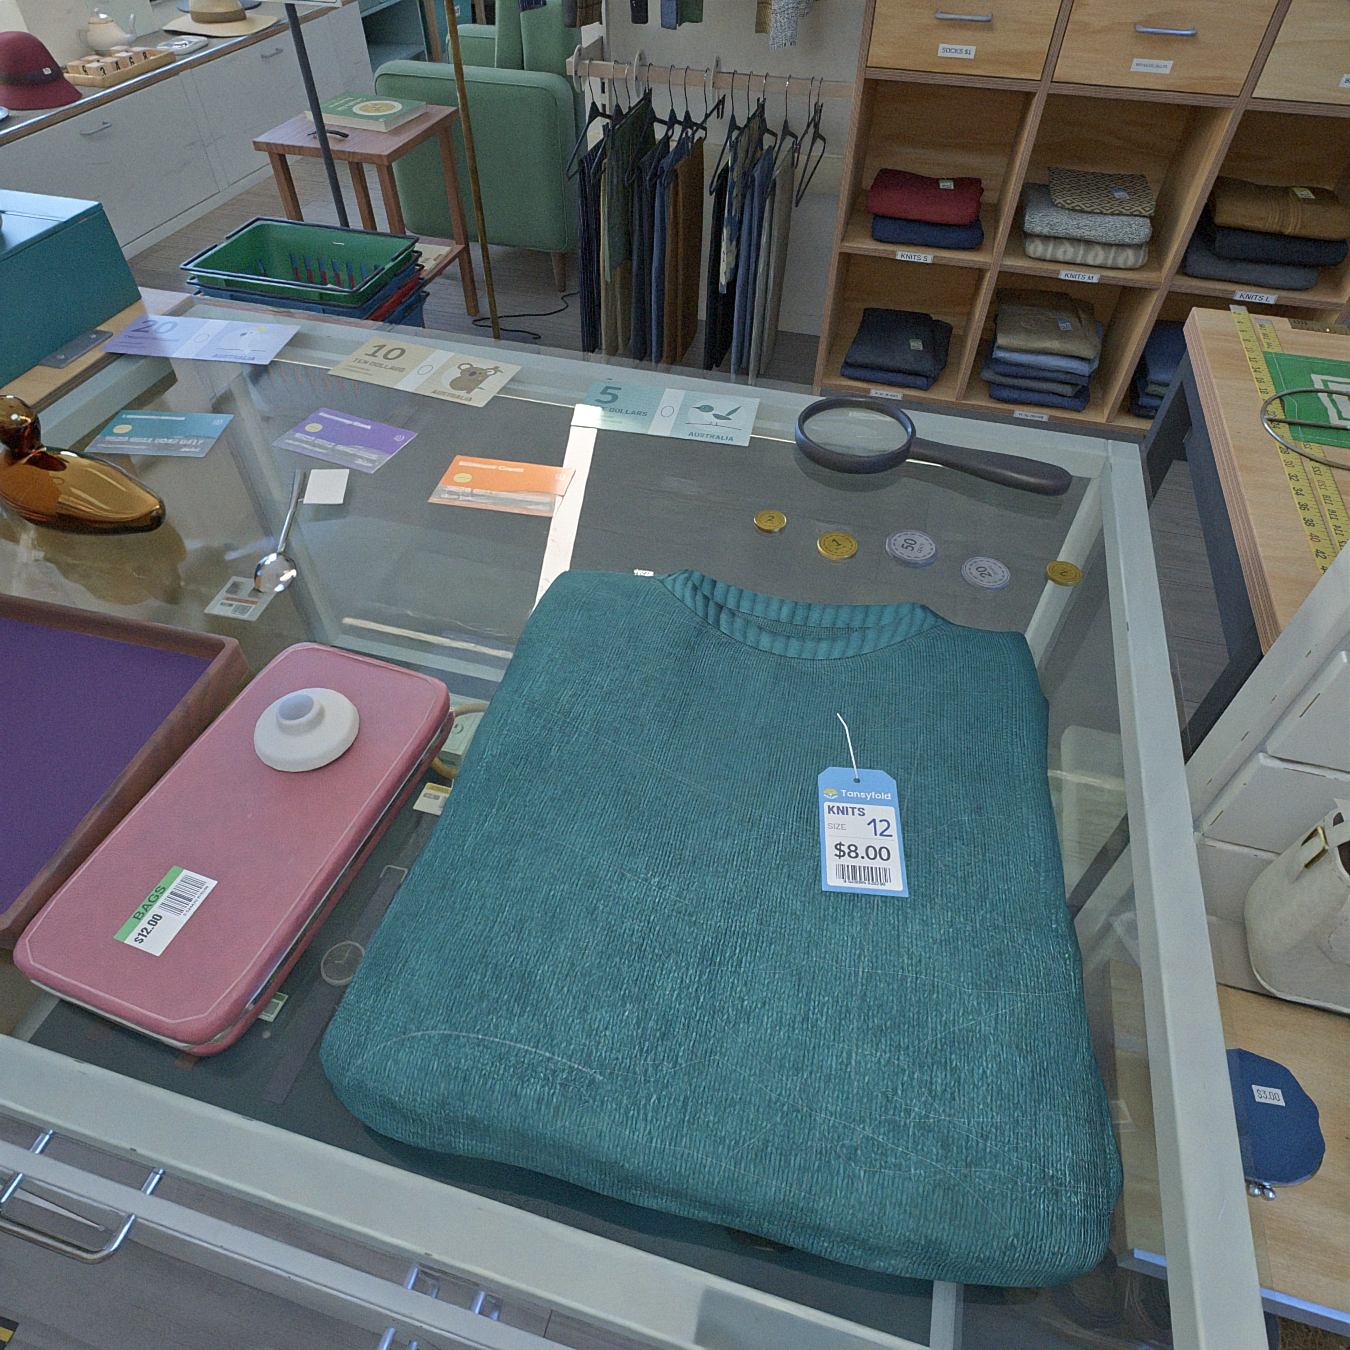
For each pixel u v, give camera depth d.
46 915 0.352
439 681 0.441
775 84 1.982
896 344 2.340
